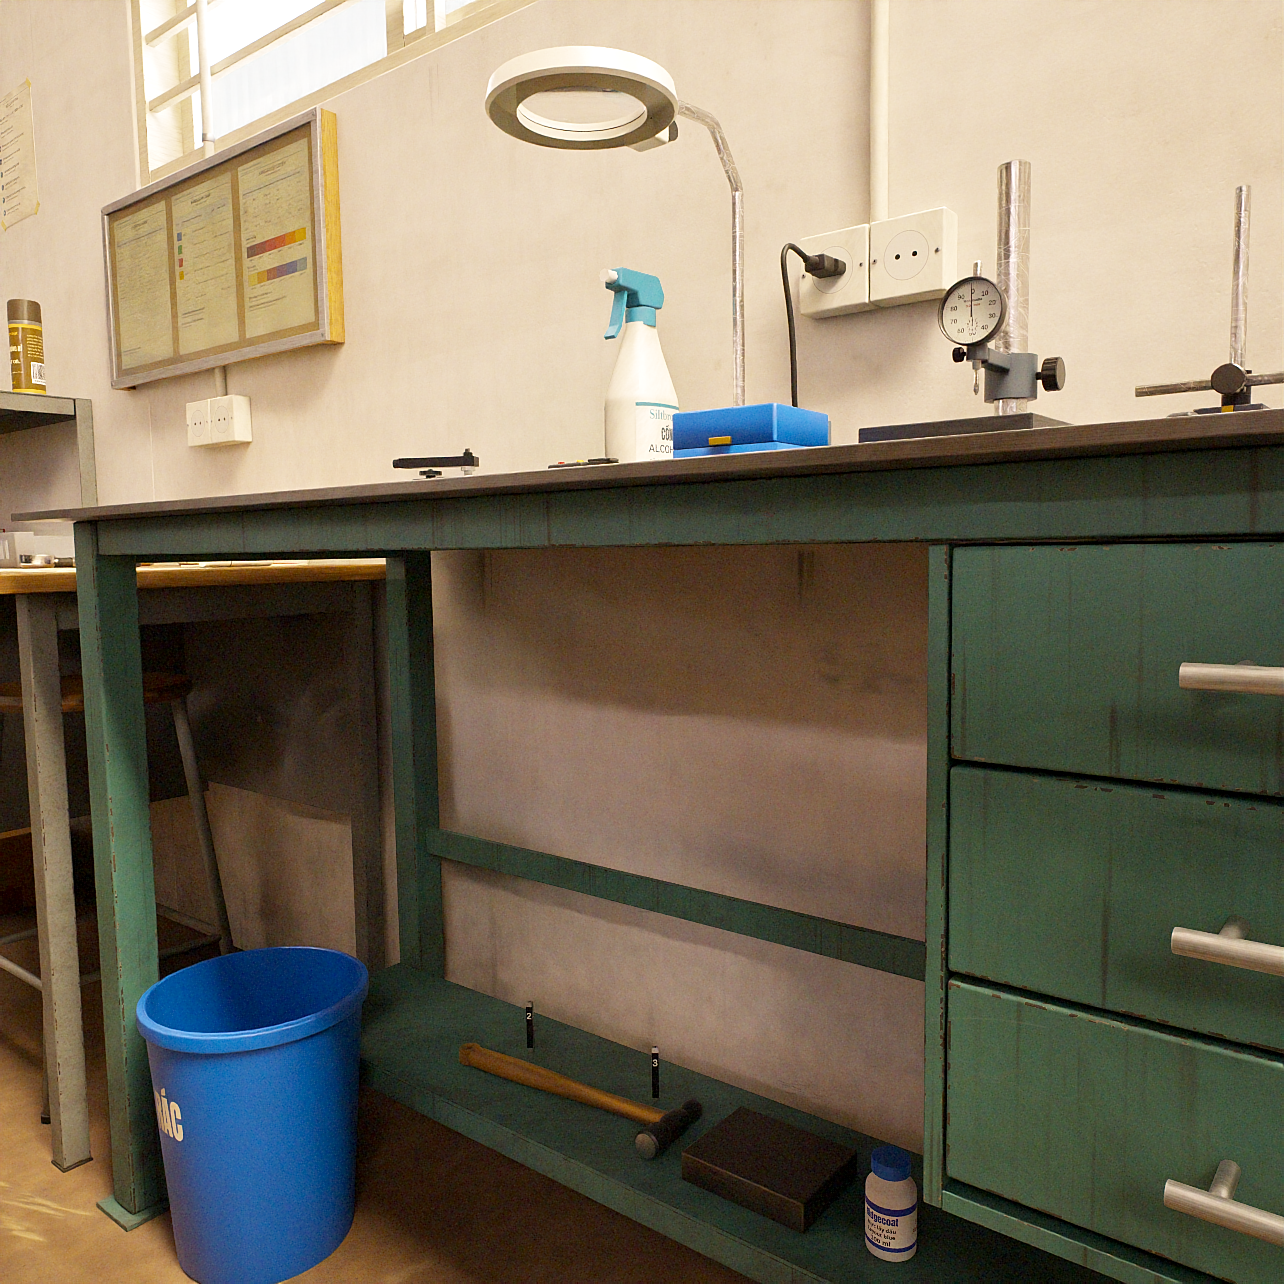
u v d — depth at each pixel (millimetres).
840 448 537
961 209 1083
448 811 1670
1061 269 1027
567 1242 1199
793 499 619
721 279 1272
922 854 1166
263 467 1921
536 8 1424
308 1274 1153
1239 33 919
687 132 1287
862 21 1135
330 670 1742
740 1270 957
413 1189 1304
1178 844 499
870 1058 1227
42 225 2408
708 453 860
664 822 1394
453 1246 1196
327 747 1764
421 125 1585
